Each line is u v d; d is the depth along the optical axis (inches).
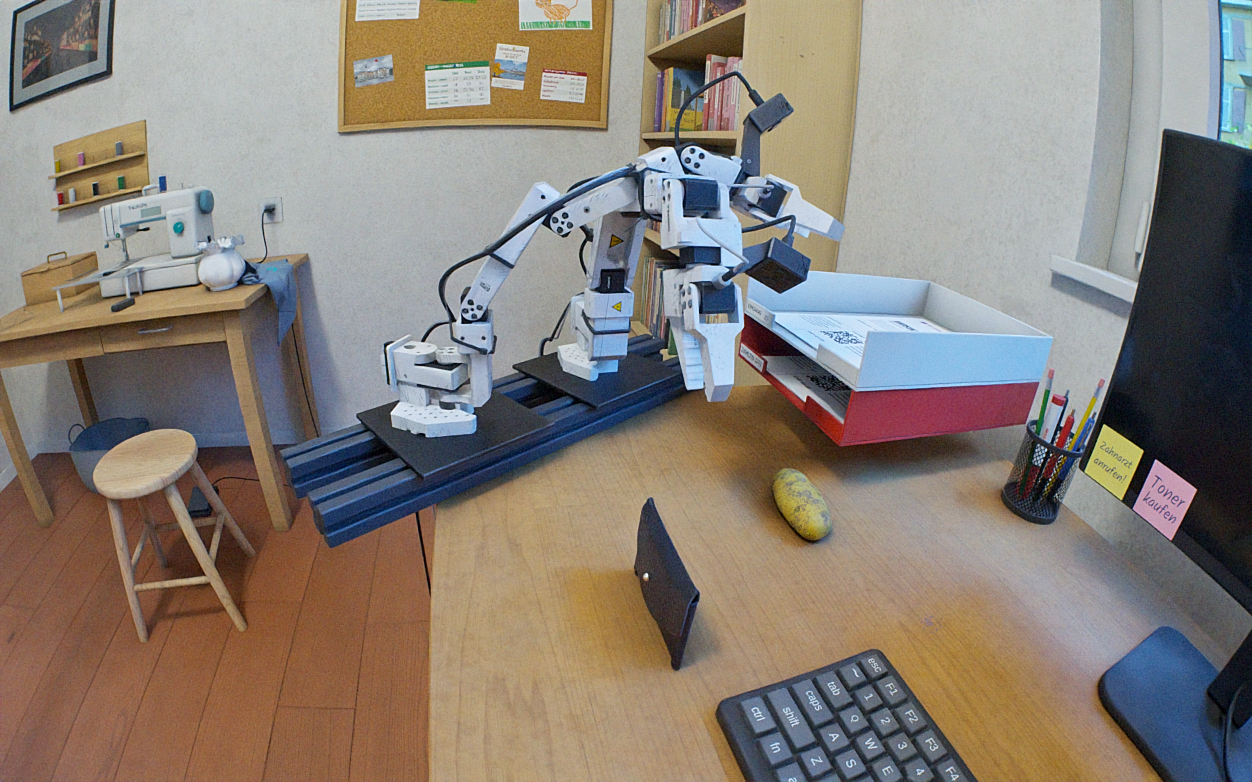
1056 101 22.78
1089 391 24.07
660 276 70.61
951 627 15.16
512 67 62.27
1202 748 7.78
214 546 45.80
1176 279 10.85
